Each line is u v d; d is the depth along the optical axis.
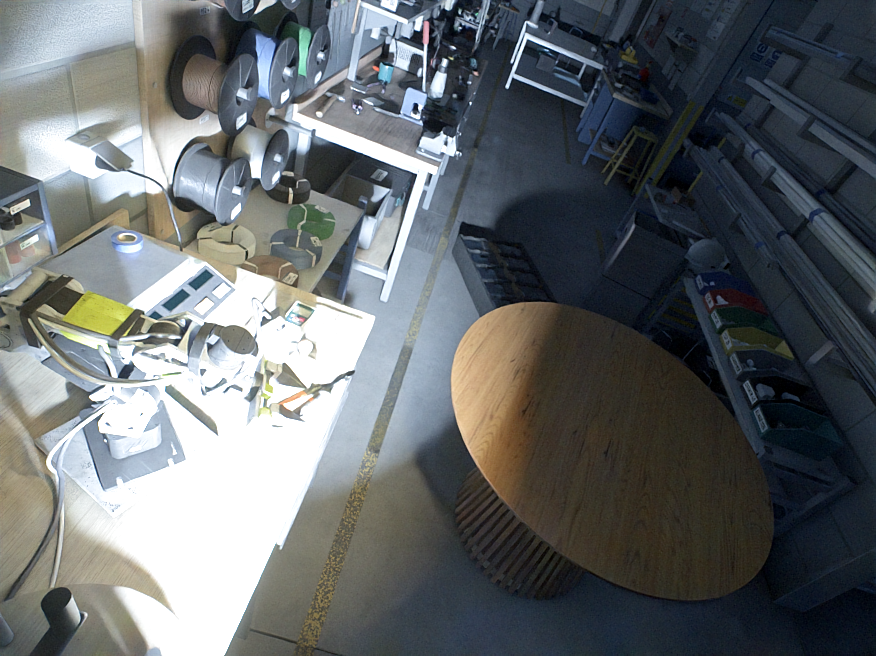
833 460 2.200
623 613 1.966
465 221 3.957
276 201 2.115
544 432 1.508
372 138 2.324
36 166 1.017
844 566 1.997
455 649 1.678
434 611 1.745
